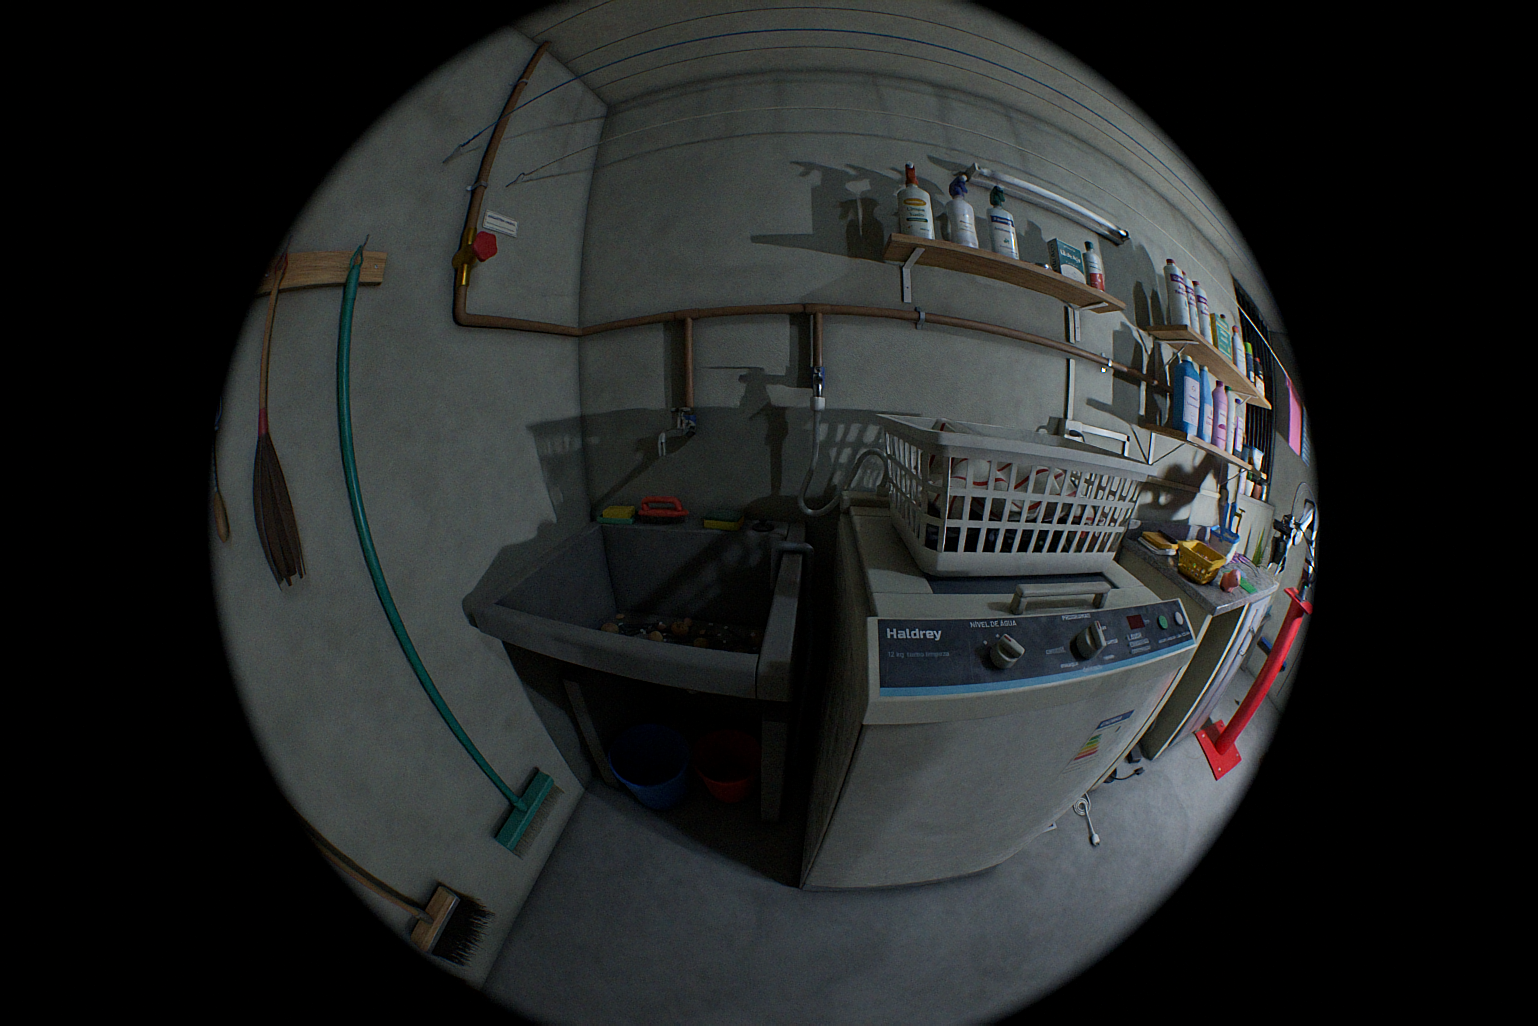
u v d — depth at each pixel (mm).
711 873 682
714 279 807
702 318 847
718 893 616
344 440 248
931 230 580
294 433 163
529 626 514
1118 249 507
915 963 315
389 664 353
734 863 721
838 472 935
